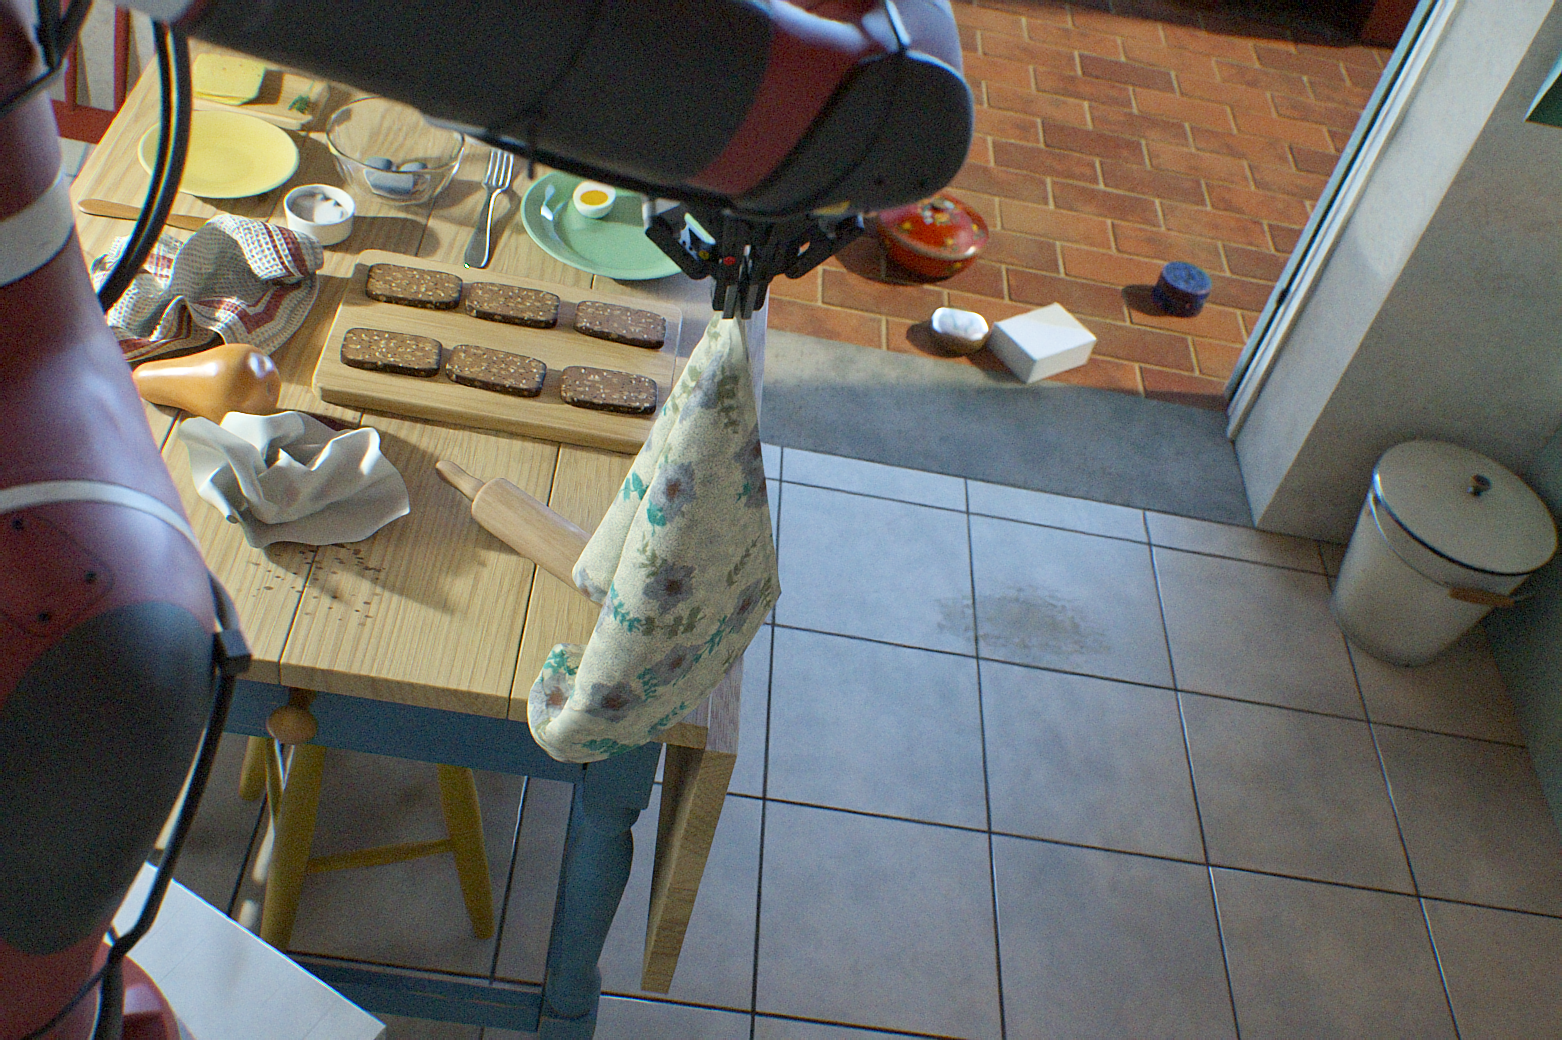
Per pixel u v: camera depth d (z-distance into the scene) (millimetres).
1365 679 2464
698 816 1270
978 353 2846
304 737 1227
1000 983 1961
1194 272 3066
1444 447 2459
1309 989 2045
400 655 1182
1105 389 2849
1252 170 3517
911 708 2237
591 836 1407
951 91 632
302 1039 937
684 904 1358
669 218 890
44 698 641
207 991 945
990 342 2851
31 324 721
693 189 647
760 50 563
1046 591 2456
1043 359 2787
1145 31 3894
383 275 1442
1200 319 3066
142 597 672
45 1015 722
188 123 725
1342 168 2543
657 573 1065
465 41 507
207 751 730
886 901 2008
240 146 1564
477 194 1601
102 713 647
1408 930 2143
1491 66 2144
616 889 1450
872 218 3079
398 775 1991
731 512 1062
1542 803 2357
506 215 1587
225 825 1894
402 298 1427
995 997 1944
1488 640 2581
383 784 1977
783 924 1954
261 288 1430
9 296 705
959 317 2826
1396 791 2314
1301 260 2657
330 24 488
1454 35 2260
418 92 523
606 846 1407
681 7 541
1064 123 3499
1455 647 2558
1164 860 2142
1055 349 2803
